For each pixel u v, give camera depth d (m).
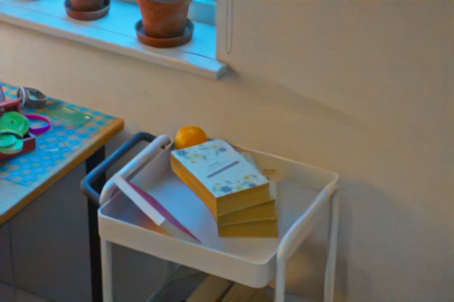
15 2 2.824
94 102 2.826
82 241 3.047
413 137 2.457
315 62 2.491
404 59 2.390
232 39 2.564
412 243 2.571
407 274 2.612
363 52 2.427
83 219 3.011
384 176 2.531
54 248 3.107
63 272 3.130
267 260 2.256
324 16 2.434
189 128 2.572
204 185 2.330
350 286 2.701
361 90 2.467
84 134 2.702
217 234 2.410
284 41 2.505
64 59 2.813
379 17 2.376
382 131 2.486
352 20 2.407
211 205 2.322
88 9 2.746
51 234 3.090
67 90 2.850
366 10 2.383
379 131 2.489
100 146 2.704
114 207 2.434
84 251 3.059
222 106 2.654
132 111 2.783
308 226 2.400
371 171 2.541
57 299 3.186
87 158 2.735
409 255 2.588
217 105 2.659
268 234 2.398
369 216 2.594
